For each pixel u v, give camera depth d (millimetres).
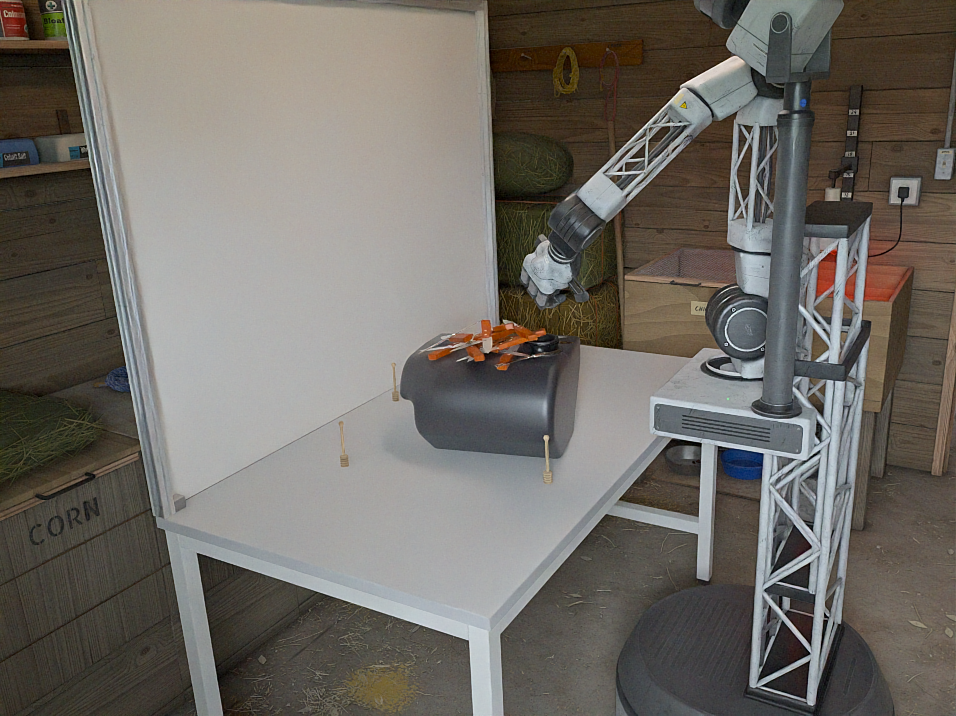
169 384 1780
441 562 1567
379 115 2277
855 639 2004
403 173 2401
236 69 1835
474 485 1860
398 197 2394
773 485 1695
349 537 1669
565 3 3689
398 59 2320
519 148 3573
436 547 1619
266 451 2055
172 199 1731
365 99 2219
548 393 1853
